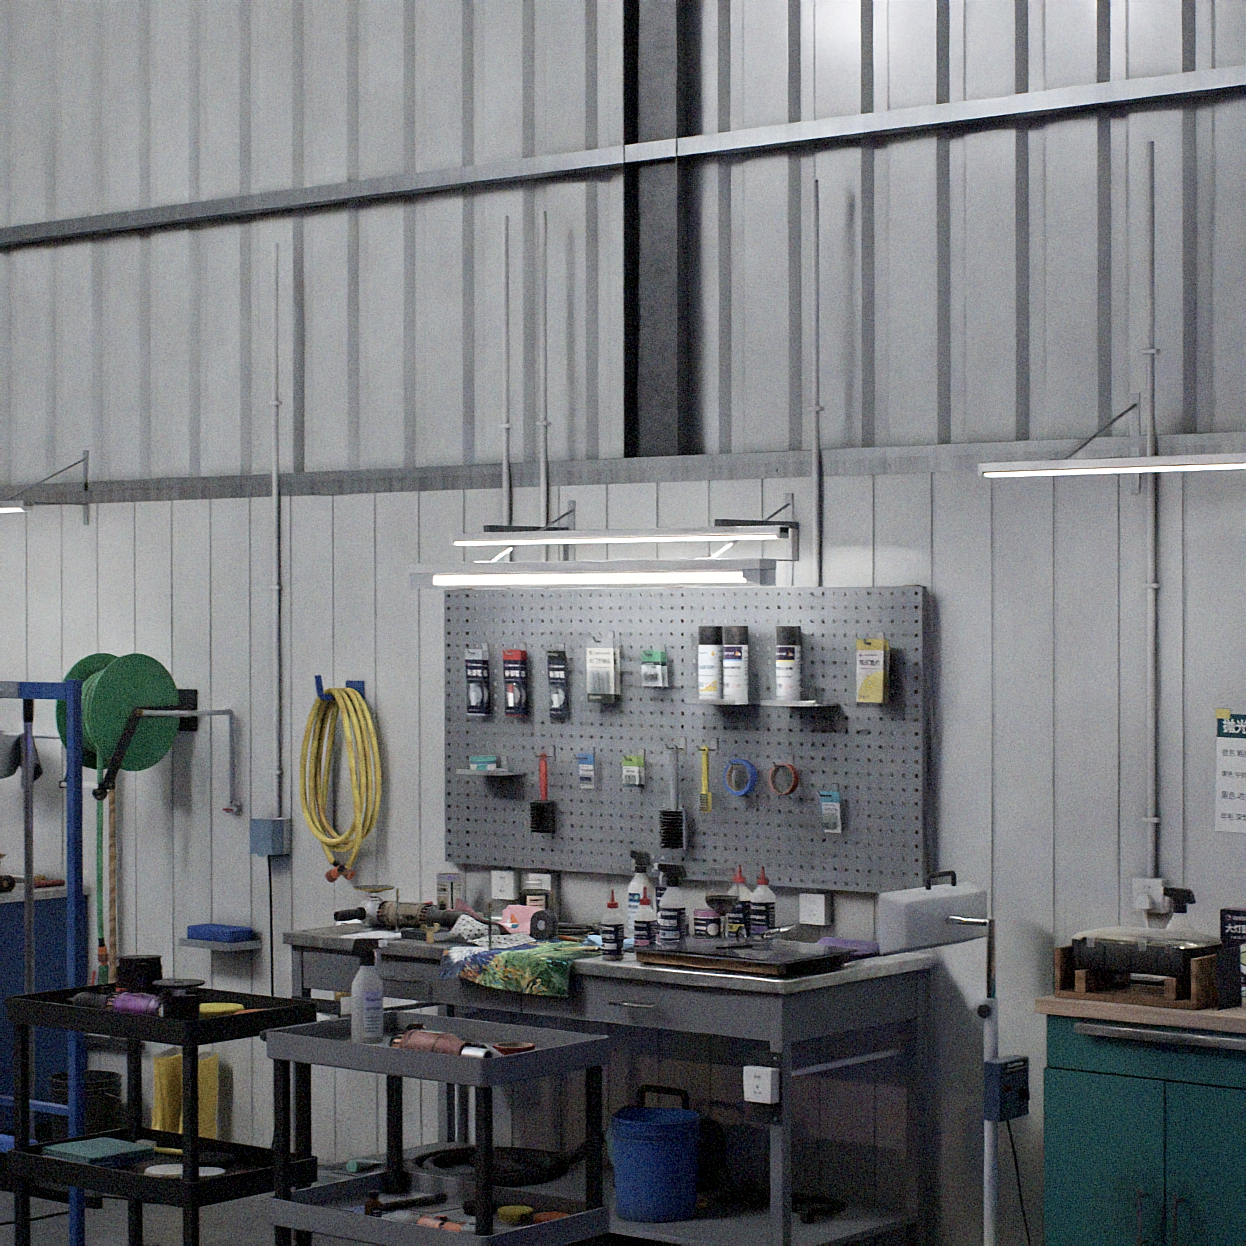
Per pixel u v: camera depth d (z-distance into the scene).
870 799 7.978
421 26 9.232
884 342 8.127
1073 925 7.633
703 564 7.818
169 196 9.941
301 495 9.431
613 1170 8.495
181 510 9.795
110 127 10.131
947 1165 7.884
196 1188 6.633
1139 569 7.503
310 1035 6.569
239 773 9.625
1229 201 7.421
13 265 10.511
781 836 8.169
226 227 9.764
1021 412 7.829
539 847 8.736
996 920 7.782
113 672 9.497
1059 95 7.647
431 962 8.135
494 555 8.906
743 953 7.518
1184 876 7.431
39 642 10.265
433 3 9.161
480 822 8.885
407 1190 6.755
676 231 8.452
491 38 9.008
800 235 8.304
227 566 9.654
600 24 8.768
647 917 8.395
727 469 8.339
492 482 8.908
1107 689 7.564
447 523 9.029
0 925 9.814
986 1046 7.375
